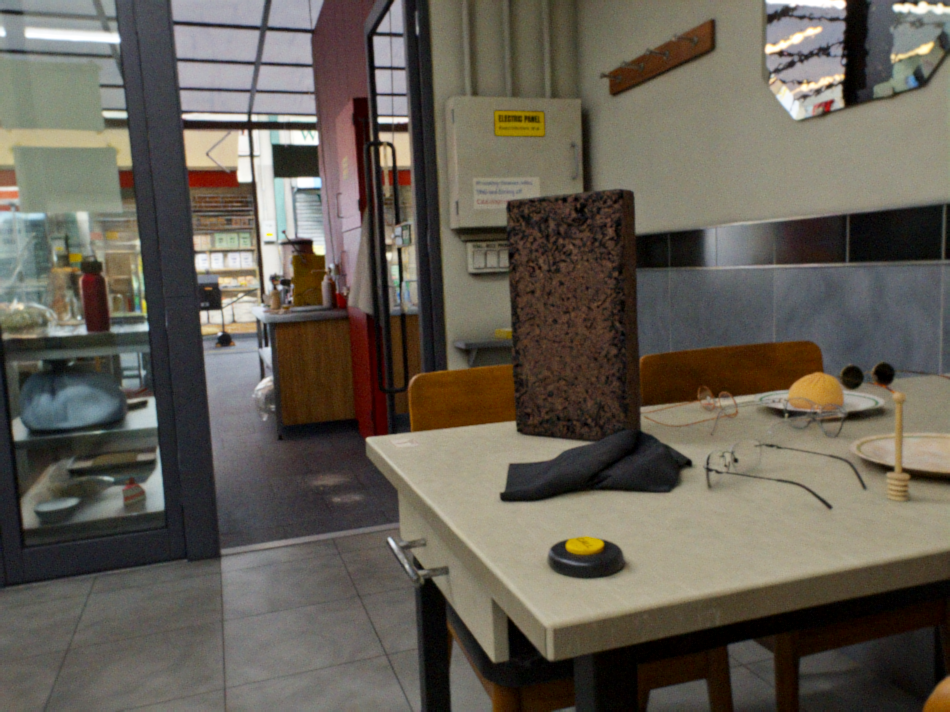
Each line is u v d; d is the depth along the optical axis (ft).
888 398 4.441
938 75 5.260
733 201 7.335
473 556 2.366
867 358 5.955
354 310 15.001
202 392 9.082
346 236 15.213
